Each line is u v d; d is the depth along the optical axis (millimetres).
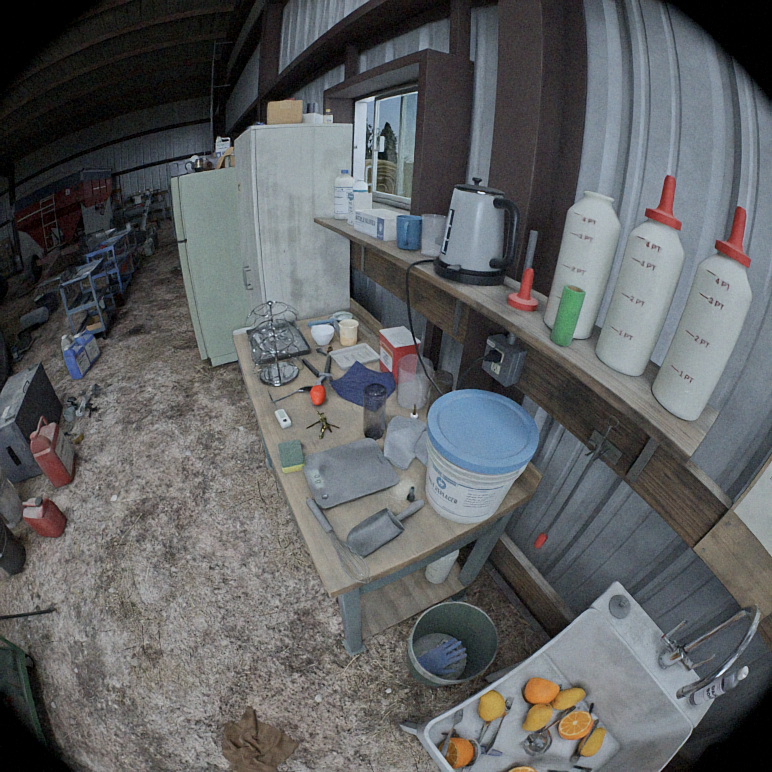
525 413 815
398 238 987
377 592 1304
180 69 6274
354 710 1030
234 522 1732
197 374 2801
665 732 340
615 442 681
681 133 416
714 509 456
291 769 772
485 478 717
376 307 2071
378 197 1643
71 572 1266
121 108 7171
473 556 1202
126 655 1021
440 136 973
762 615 279
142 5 2187
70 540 1420
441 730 632
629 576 879
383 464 978
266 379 1285
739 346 484
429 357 1541
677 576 691
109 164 8471
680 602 671
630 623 583
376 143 1464
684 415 408
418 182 1058
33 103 3142
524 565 1081
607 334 508
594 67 505
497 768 511
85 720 618
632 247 417
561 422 822
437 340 1506
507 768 505
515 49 519
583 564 1055
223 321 2692
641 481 628
